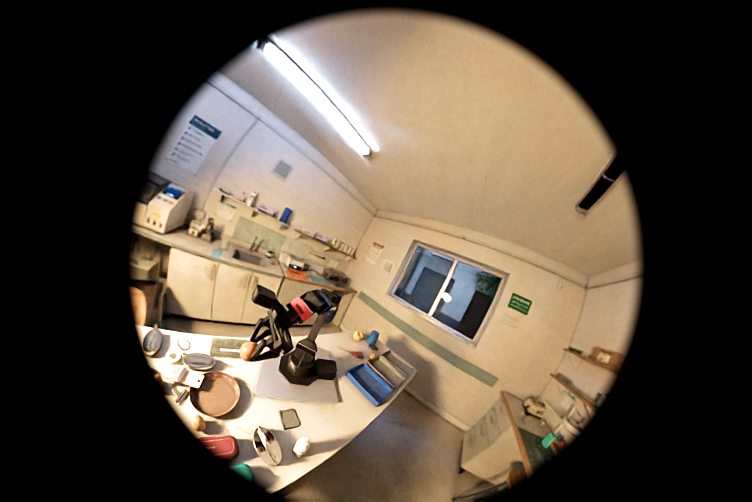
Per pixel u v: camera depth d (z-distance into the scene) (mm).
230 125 614
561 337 822
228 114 523
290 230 1803
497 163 723
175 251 446
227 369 265
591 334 485
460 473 404
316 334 551
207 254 694
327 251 2463
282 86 534
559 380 513
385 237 2654
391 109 700
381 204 2658
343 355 790
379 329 2153
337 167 1893
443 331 1662
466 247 1822
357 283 2684
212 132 504
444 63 277
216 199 878
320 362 566
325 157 1700
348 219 2548
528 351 1016
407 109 661
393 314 2099
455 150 838
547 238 960
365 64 379
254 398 251
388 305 2204
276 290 1403
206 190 745
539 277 1181
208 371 199
